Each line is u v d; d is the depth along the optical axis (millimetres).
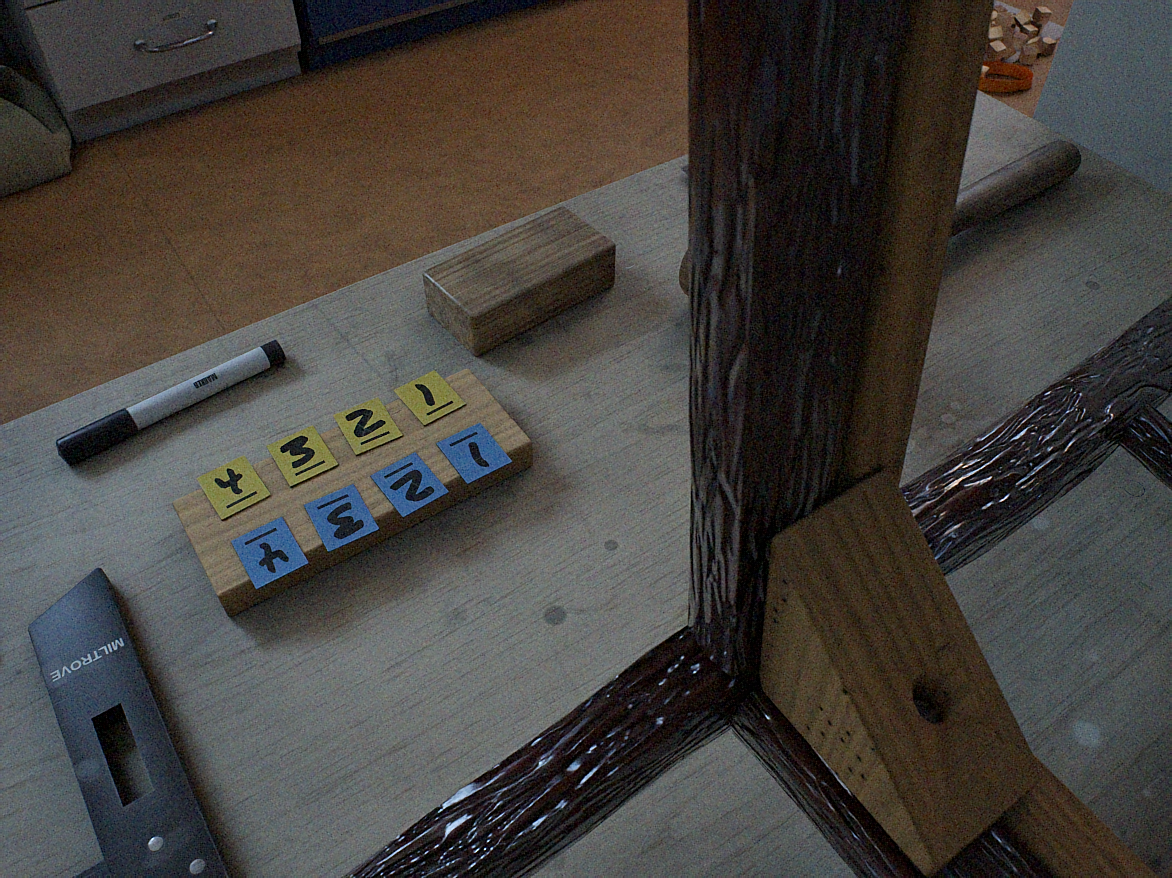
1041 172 609
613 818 357
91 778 355
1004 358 524
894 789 244
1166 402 501
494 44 1959
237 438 486
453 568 433
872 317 222
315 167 1652
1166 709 384
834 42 166
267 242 1508
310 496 438
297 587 426
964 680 255
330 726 382
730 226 190
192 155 1683
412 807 360
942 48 182
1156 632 408
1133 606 417
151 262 1476
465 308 508
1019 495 343
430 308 543
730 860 346
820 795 271
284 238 1515
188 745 376
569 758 278
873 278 216
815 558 247
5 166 1566
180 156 1681
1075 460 361
